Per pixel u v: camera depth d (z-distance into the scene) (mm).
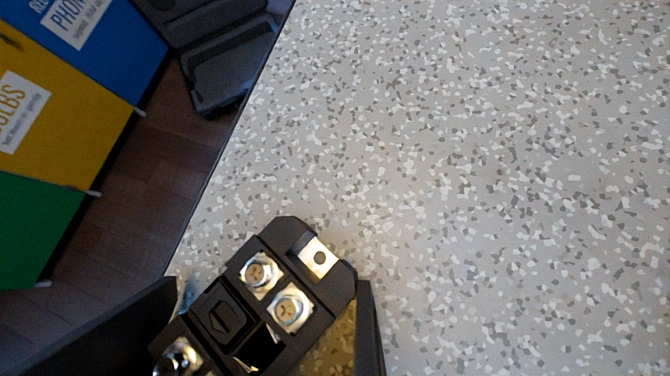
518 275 103
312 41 144
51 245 1089
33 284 1073
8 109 856
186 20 1161
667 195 103
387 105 128
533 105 119
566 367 94
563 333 97
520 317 100
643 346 93
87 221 1205
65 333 1088
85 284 1130
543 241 105
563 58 122
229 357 90
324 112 132
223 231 124
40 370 61
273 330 91
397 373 101
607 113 114
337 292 90
